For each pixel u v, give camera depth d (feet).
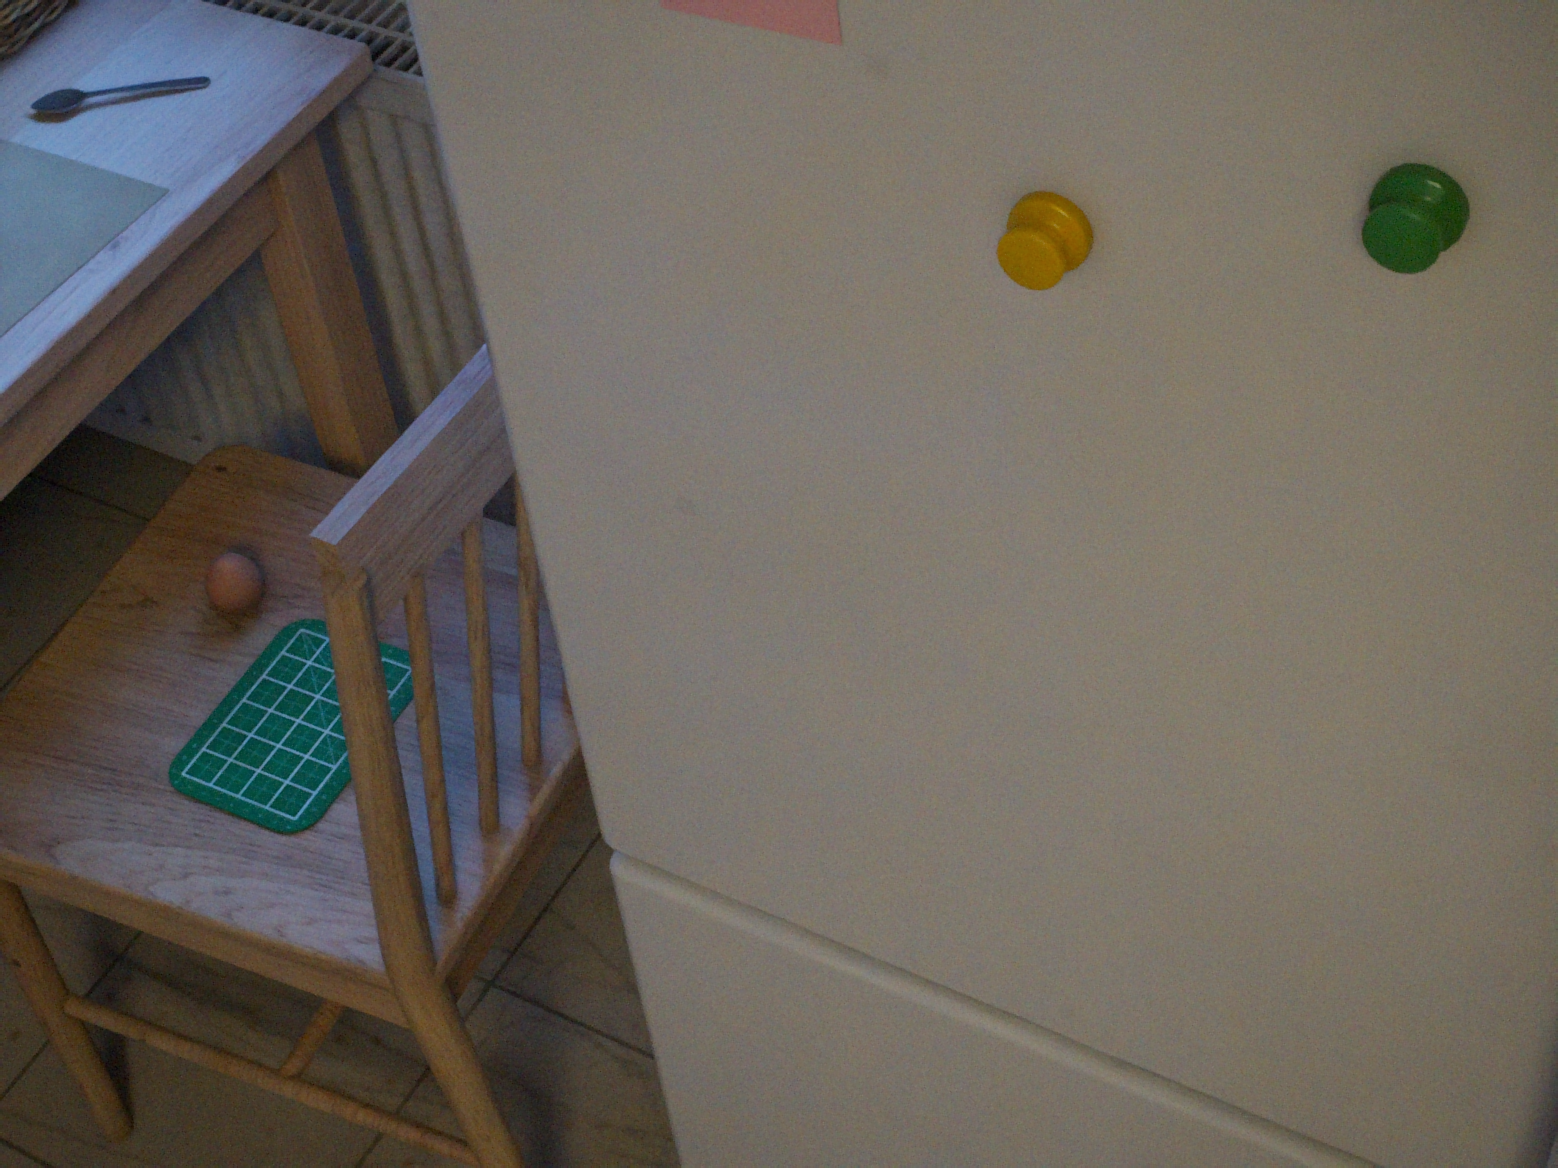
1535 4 2.286
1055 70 2.646
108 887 5.524
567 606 3.943
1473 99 2.395
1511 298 2.541
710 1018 4.731
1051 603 3.294
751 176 3.014
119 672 5.969
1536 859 3.142
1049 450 3.081
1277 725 3.225
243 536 6.248
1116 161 2.692
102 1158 6.776
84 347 5.647
